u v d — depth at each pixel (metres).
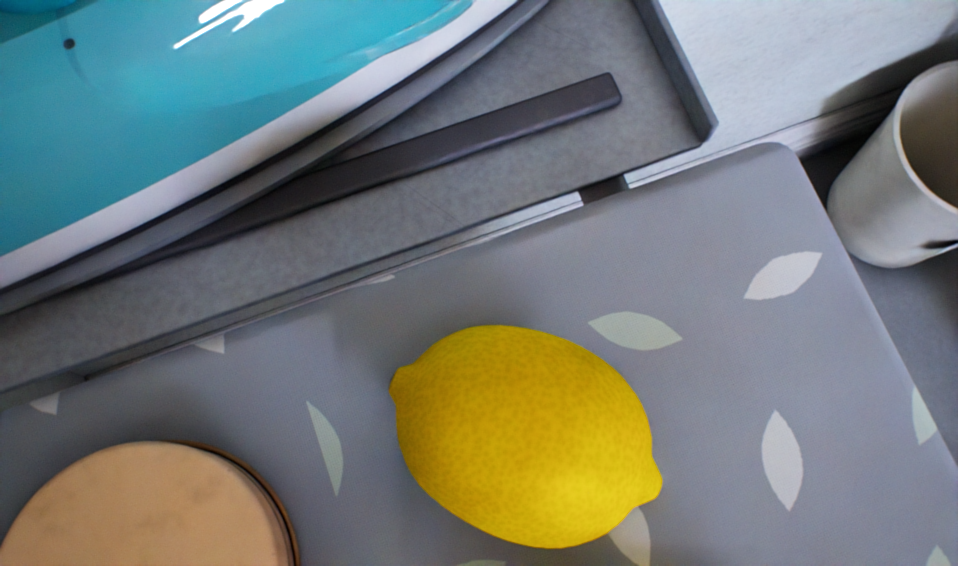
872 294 1.185
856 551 0.249
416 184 0.292
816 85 1.002
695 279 0.272
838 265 0.273
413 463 0.218
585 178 0.292
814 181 1.233
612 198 0.282
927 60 1.067
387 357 0.265
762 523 0.251
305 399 0.261
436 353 0.221
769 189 0.281
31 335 0.276
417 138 0.292
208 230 0.282
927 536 0.250
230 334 0.268
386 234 0.286
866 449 0.257
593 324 0.268
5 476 0.254
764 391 0.262
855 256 1.201
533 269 0.273
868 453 0.257
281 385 0.262
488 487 0.207
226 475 0.233
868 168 1.063
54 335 0.276
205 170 0.262
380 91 0.283
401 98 0.288
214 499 0.232
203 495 0.232
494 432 0.205
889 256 1.141
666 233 0.276
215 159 0.260
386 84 0.280
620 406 0.215
